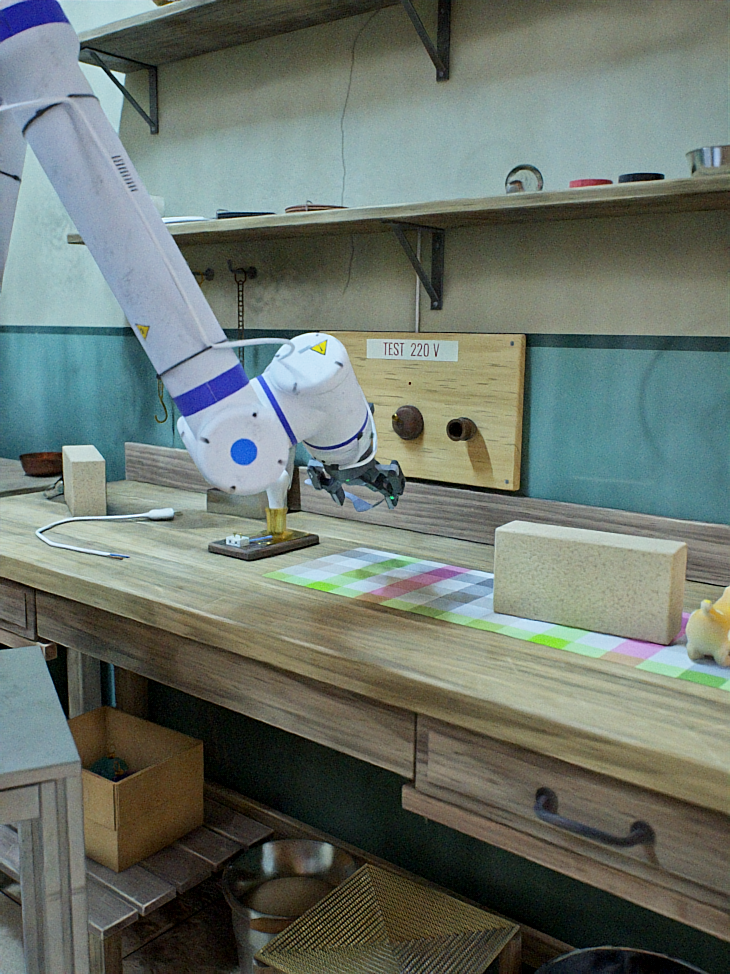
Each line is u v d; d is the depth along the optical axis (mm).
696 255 1338
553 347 1497
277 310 1868
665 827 850
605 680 986
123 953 1830
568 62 1423
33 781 899
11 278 2456
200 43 1830
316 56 1727
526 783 940
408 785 1054
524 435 1550
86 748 2000
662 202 1237
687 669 1019
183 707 2220
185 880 1701
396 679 1007
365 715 1075
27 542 1571
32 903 1254
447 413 1613
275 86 1799
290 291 1840
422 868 1809
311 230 1657
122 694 2231
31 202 2356
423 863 1806
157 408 2143
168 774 1790
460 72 1542
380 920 1385
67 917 943
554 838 930
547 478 1533
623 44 1367
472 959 1296
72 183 956
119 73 2082
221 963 1804
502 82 1496
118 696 2242
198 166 1960
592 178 1422
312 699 1126
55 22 928
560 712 902
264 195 1852
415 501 1685
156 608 1258
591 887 1577
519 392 1524
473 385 1573
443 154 1582
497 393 1546
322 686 1112
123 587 1310
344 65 1689
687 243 1344
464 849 1738
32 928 1259
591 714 898
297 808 2013
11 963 1796
